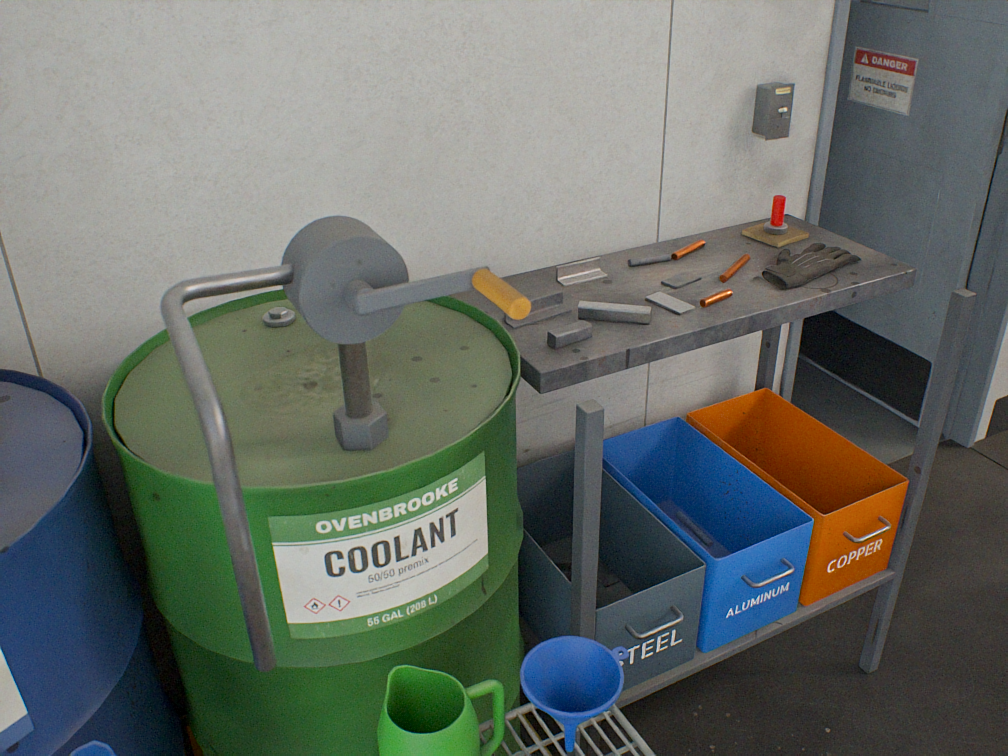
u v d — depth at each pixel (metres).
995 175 2.600
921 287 2.871
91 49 1.286
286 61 1.423
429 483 1.120
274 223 1.529
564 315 1.596
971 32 2.495
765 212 2.054
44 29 1.247
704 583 1.706
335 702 1.230
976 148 2.574
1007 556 2.466
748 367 2.256
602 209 1.837
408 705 1.151
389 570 1.144
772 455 2.230
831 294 1.666
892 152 2.842
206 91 1.386
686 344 1.543
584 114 1.720
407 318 1.455
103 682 1.145
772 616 1.828
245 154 1.456
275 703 1.237
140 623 1.254
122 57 1.310
